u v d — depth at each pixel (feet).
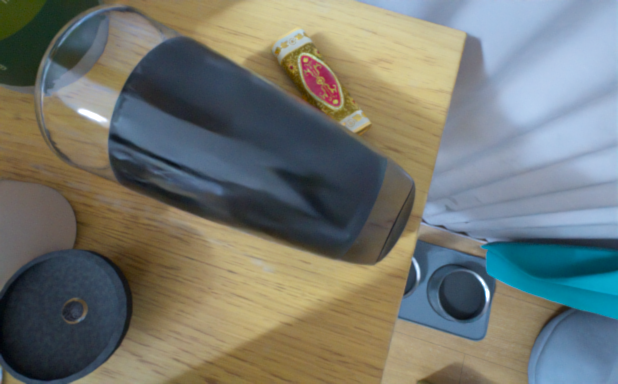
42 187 0.504
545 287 2.034
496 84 0.808
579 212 1.585
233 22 0.590
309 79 0.524
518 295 3.056
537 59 0.708
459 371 2.923
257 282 0.507
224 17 0.591
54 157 0.537
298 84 0.533
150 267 0.507
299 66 0.527
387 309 0.503
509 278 2.395
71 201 0.524
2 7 0.407
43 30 0.462
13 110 0.550
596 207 1.343
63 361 0.417
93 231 0.516
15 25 0.432
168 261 0.510
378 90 0.571
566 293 1.879
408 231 0.526
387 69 0.579
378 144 0.552
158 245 0.514
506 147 1.161
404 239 0.523
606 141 0.861
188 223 0.521
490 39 0.656
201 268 0.509
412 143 0.554
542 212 1.635
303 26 0.591
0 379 0.469
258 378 0.481
